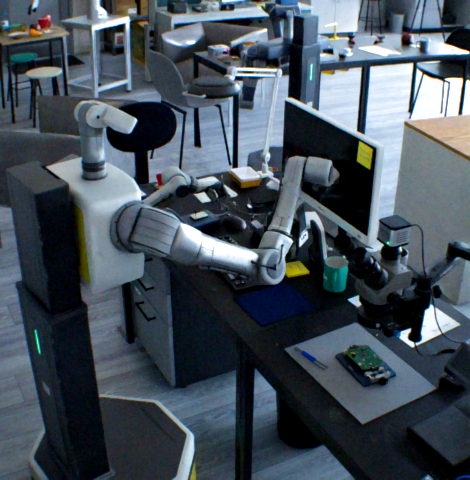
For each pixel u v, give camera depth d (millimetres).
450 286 3549
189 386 2938
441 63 6065
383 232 1686
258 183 2915
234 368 2990
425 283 1827
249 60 4057
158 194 2397
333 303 2175
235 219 2583
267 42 4009
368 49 5288
